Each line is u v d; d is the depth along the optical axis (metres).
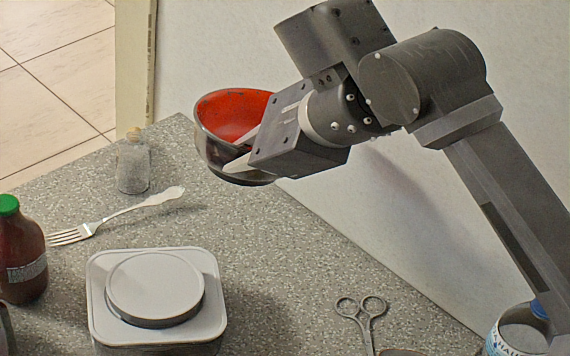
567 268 0.574
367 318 1.039
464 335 1.021
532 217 0.587
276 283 1.077
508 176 0.598
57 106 2.524
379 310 1.048
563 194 0.842
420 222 1.019
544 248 0.578
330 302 1.057
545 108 0.817
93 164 1.218
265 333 1.022
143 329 0.959
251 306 1.051
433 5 0.867
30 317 1.029
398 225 1.051
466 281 1.002
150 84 1.316
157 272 0.993
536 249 0.579
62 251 1.105
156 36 1.263
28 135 2.436
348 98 0.682
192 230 1.137
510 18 0.805
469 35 0.849
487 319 1.003
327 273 1.090
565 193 0.840
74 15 2.828
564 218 0.592
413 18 0.894
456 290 1.022
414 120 0.615
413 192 1.006
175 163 1.223
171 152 1.239
